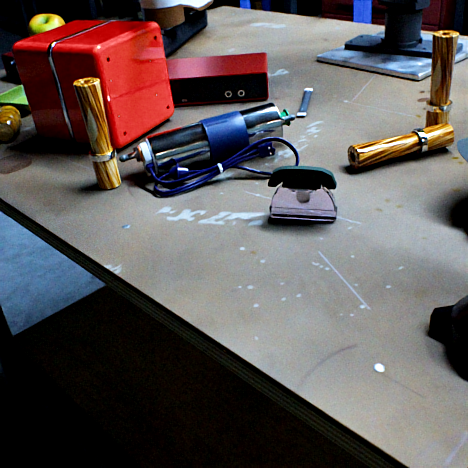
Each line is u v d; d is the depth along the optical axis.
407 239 0.578
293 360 0.454
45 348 1.385
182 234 0.623
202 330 0.492
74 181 0.754
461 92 0.897
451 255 0.550
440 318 0.457
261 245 0.592
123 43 0.775
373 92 0.930
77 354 1.358
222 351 0.478
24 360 1.375
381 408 0.408
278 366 0.450
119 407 1.213
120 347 1.365
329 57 1.071
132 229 0.641
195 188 0.708
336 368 0.443
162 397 1.225
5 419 1.495
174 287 0.546
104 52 0.749
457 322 0.436
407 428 0.392
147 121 0.847
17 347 1.416
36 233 0.688
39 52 0.786
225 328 0.492
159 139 0.715
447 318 0.454
